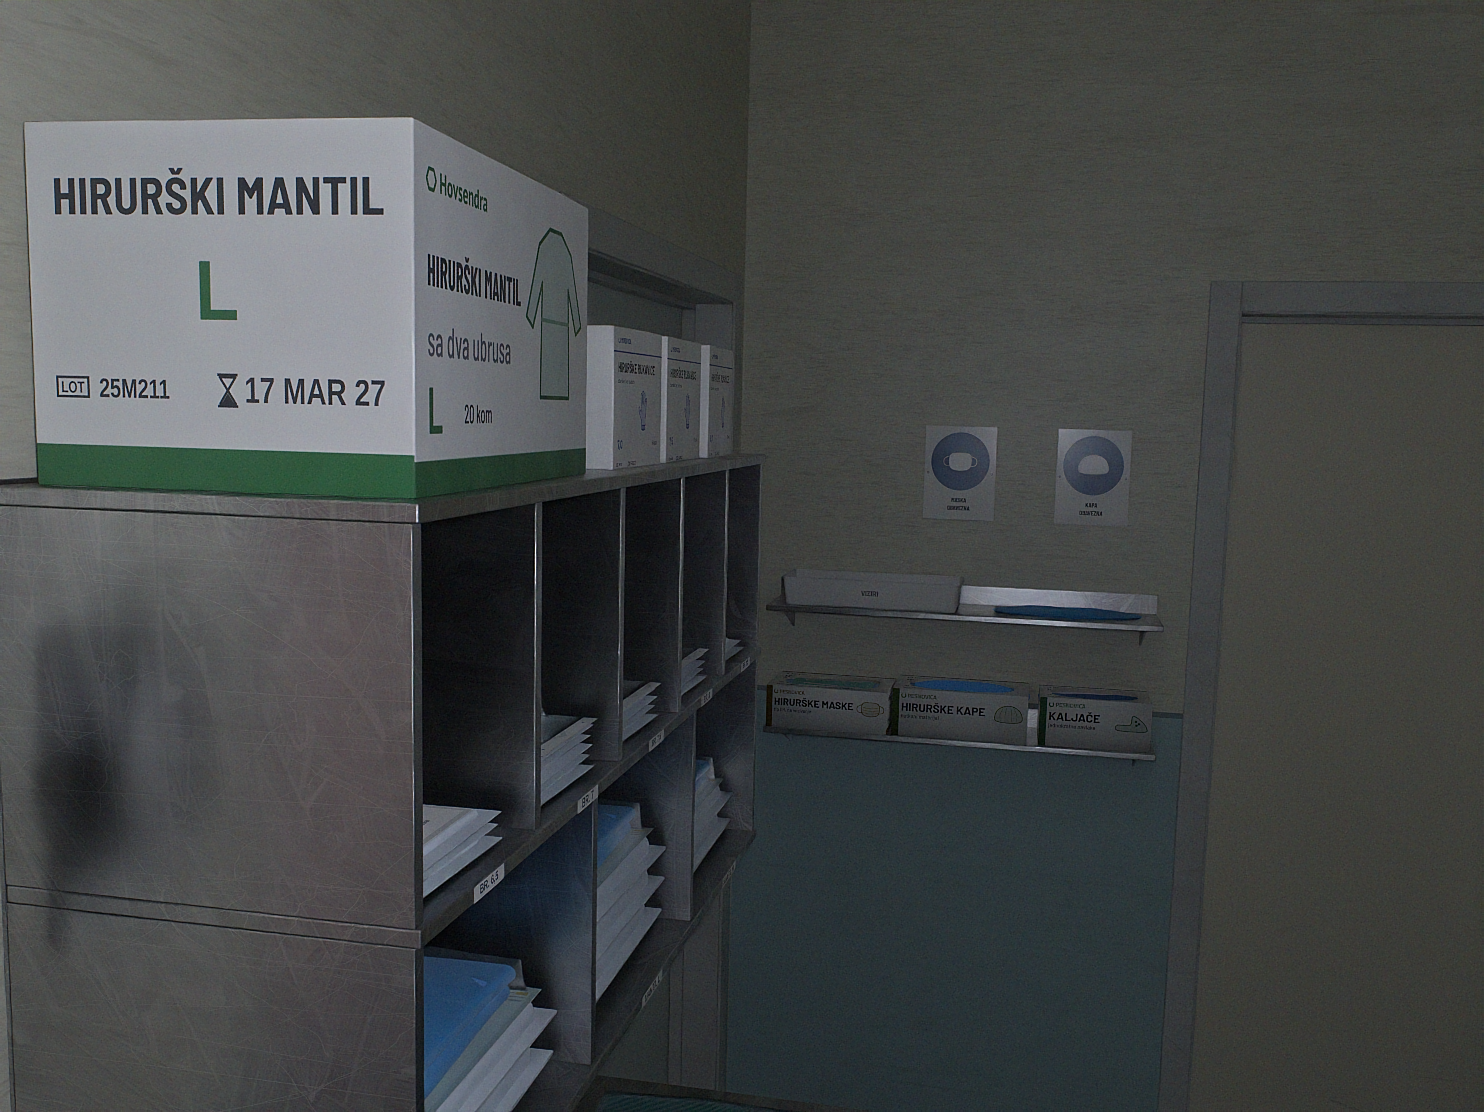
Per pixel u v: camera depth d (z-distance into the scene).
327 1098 0.815
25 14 0.833
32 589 0.817
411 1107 0.804
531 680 0.966
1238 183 2.646
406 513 0.761
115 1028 0.841
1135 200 2.689
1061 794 2.853
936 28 2.729
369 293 0.775
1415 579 2.763
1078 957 2.886
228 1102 0.830
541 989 1.118
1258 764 2.869
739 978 3.051
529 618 0.960
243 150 0.778
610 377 1.199
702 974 2.950
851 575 2.873
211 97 1.021
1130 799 2.825
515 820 0.981
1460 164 2.562
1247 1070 2.947
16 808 0.837
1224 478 2.707
